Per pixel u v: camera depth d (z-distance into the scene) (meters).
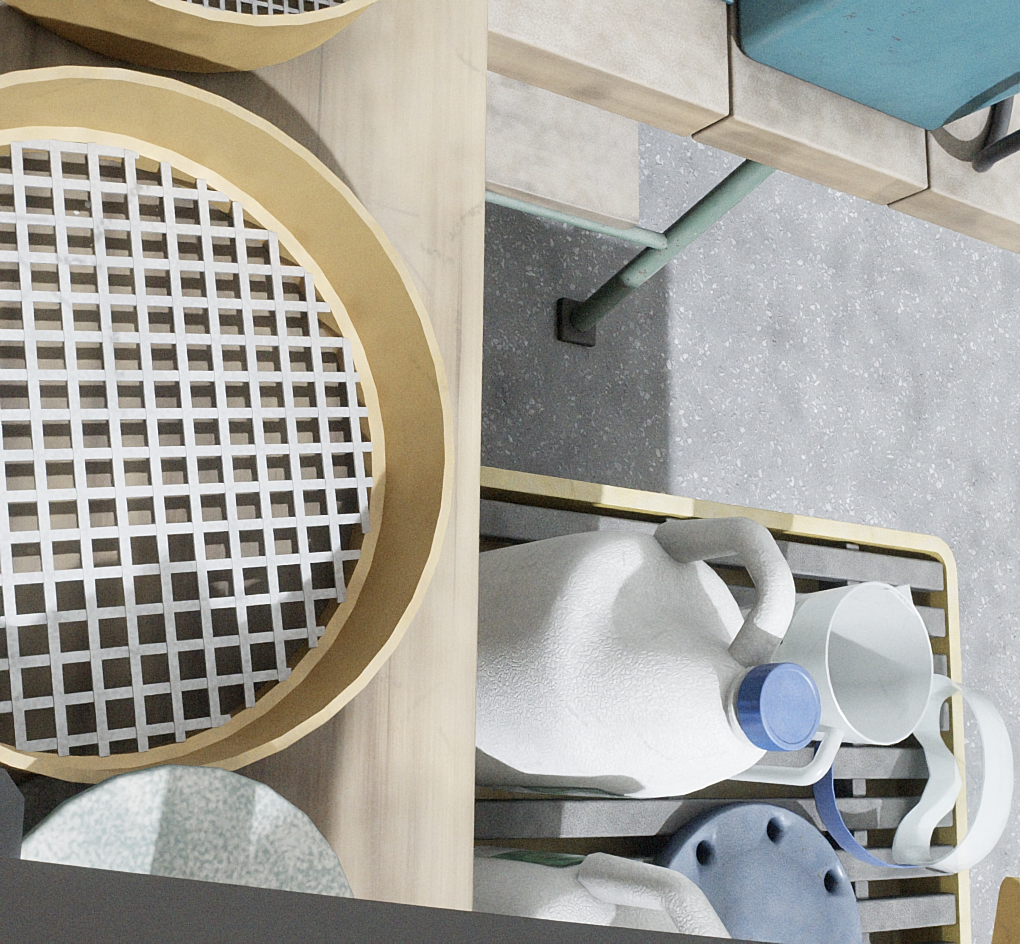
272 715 0.430
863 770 1.136
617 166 1.418
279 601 0.448
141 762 0.414
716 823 1.013
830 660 1.046
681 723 0.723
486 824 0.927
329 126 0.499
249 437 0.463
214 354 0.448
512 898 0.755
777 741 0.697
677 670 0.731
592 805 0.978
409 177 0.515
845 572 1.159
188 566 0.433
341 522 0.466
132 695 0.417
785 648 0.950
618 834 0.987
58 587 0.420
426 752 0.483
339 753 0.464
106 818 0.350
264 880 0.371
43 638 0.415
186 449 0.438
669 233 1.471
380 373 0.474
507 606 0.813
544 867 0.785
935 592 1.239
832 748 0.927
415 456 0.460
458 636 0.497
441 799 0.484
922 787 1.225
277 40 0.452
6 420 0.409
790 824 1.054
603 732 0.747
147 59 0.448
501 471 0.975
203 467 0.453
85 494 0.418
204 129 0.432
